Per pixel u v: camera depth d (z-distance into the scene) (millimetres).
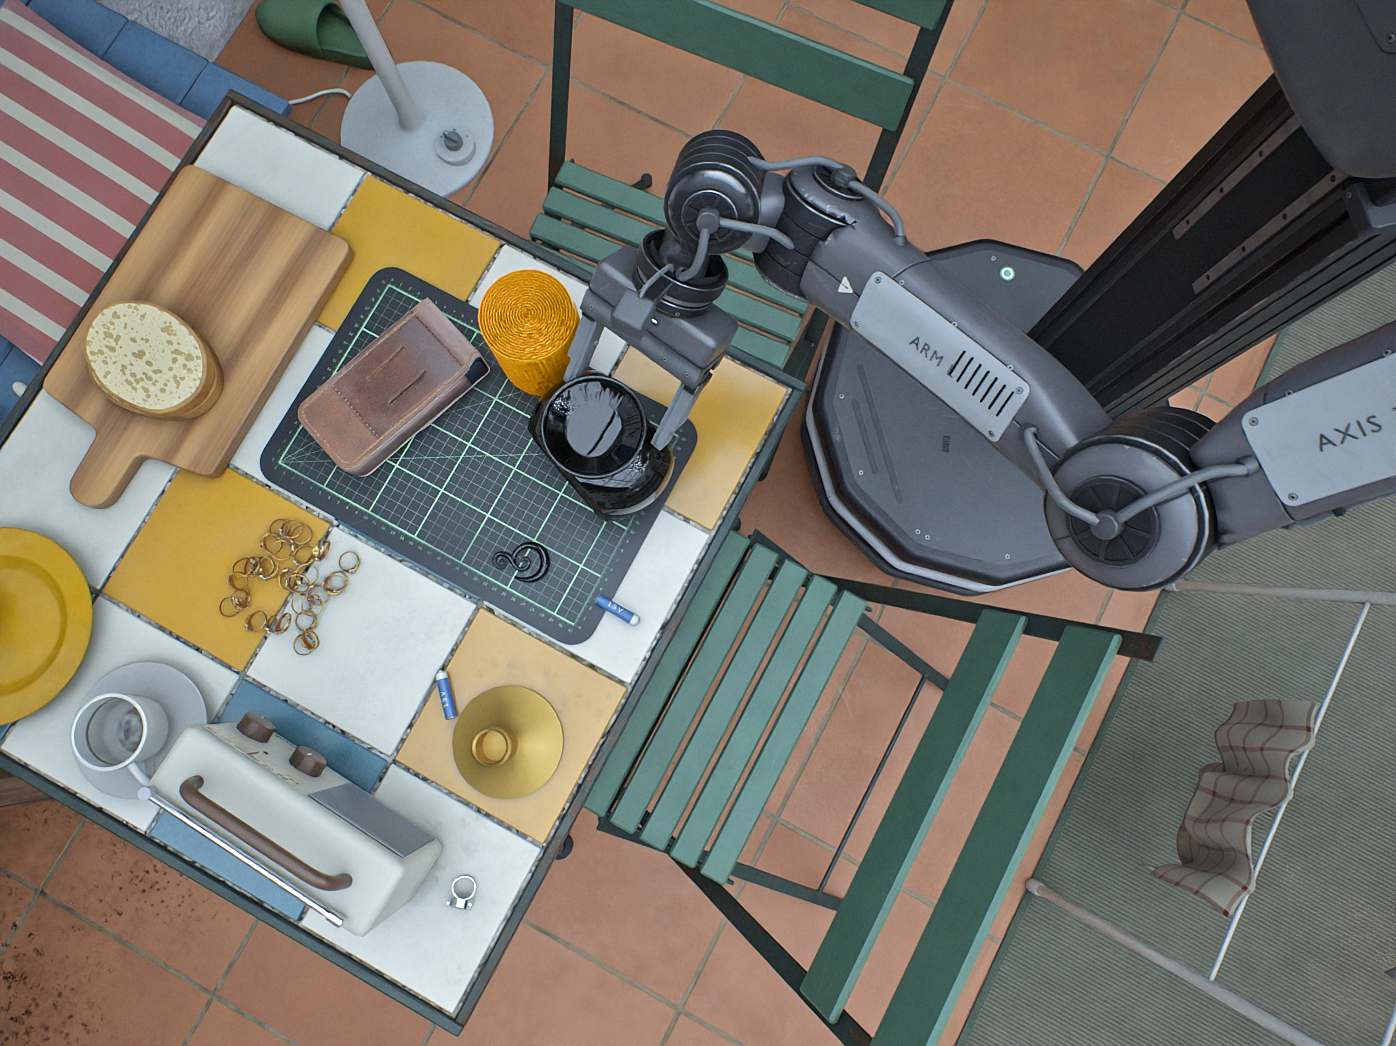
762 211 637
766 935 996
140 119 1177
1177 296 979
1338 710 1557
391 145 1693
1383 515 1610
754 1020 1484
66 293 1143
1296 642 1575
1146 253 1014
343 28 1745
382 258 926
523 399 900
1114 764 1543
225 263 907
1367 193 722
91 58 1214
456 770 847
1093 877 1515
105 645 865
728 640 1134
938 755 901
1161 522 509
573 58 1757
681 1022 1484
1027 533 1347
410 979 818
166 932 1507
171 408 850
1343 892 1511
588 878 1520
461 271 924
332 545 880
